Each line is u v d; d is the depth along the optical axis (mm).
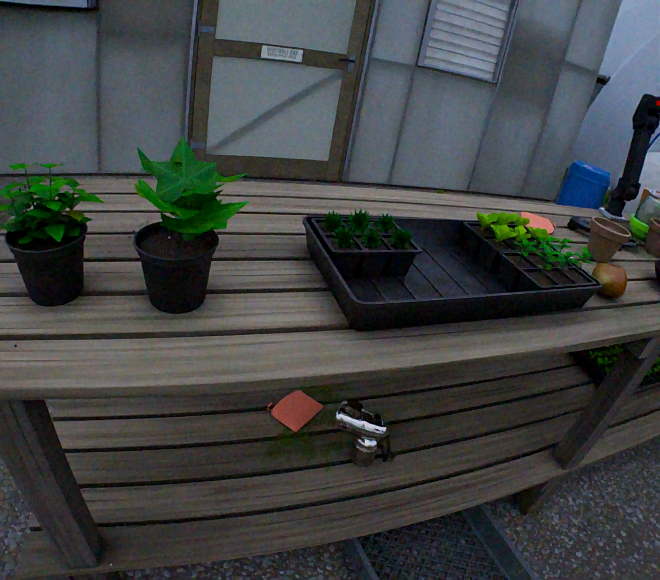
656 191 1381
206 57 2789
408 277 796
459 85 3428
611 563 1077
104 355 501
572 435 1060
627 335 757
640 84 4821
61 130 2720
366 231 803
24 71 2430
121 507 805
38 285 527
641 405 1357
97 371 476
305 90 3129
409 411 1209
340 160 3517
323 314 659
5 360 453
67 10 2328
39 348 484
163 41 2634
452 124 3610
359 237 780
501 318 753
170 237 612
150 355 518
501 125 3749
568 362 1526
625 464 1428
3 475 1013
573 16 3325
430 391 1293
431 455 1081
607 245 1009
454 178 3917
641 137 1310
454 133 3663
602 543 1133
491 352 643
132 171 3051
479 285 817
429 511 933
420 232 908
